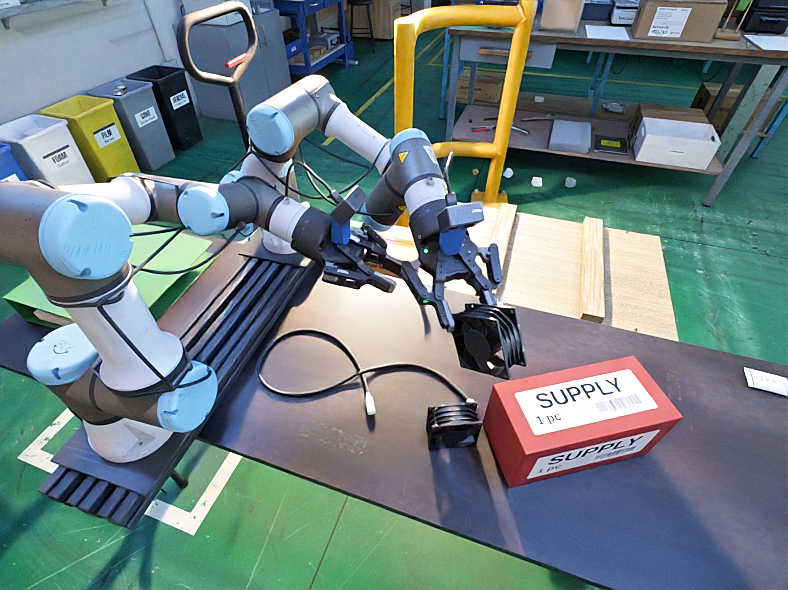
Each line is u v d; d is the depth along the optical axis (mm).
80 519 1312
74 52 2590
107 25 2741
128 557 1236
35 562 1229
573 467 630
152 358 463
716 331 1843
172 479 1400
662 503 616
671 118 2653
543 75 4409
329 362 806
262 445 687
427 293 510
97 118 2480
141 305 438
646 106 2804
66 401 531
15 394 1645
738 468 652
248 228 801
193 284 972
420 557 1229
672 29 2066
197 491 1371
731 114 2752
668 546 575
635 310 1214
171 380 484
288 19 4530
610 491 629
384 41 5475
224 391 749
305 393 749
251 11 3324
